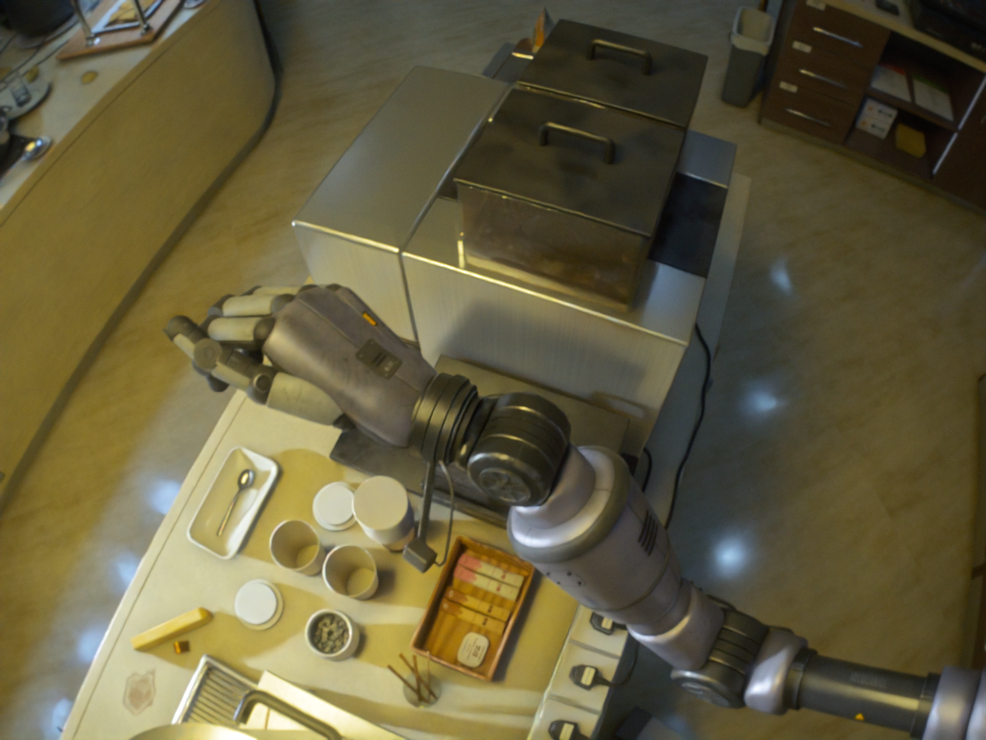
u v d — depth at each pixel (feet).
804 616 6.044
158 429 7.143
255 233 8.596
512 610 3.352
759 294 8.020
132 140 6.872
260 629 3.275
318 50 10.843
